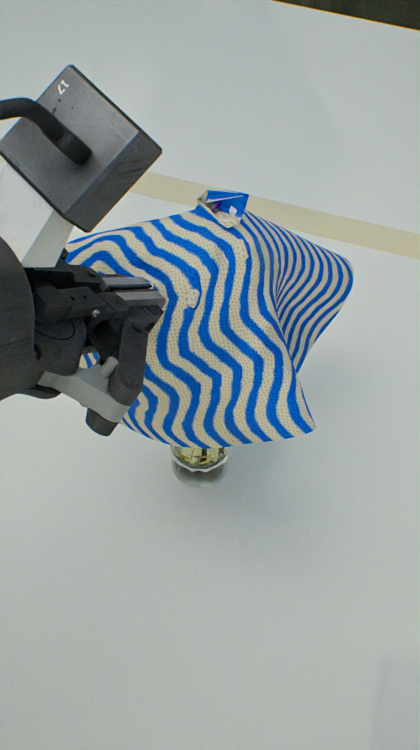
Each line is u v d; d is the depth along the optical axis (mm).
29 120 463
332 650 695
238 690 680
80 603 709
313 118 957
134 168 462
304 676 686
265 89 975
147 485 757
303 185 913
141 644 695
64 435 777
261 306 613
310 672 687
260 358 616
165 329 601
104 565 724
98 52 997
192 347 605
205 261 597
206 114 956
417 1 1551
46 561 724
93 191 453
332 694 680
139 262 600
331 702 677
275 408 624
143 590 715
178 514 745
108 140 452
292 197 905
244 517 745
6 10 1026
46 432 778
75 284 548
